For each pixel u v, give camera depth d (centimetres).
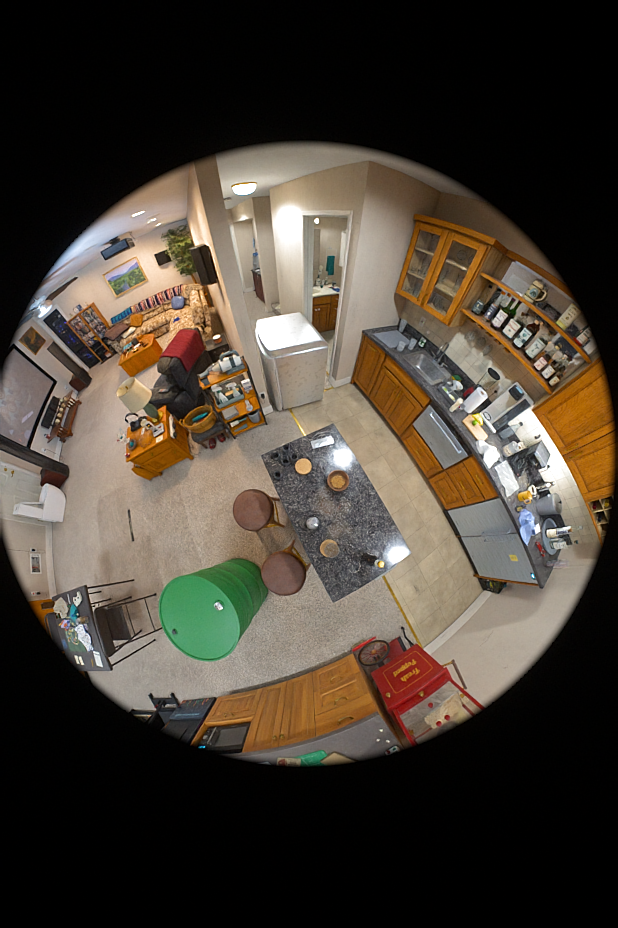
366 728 42.5
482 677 52.9
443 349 153.4
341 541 96.3
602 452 35.1
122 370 313.8
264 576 109.9
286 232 147.5
